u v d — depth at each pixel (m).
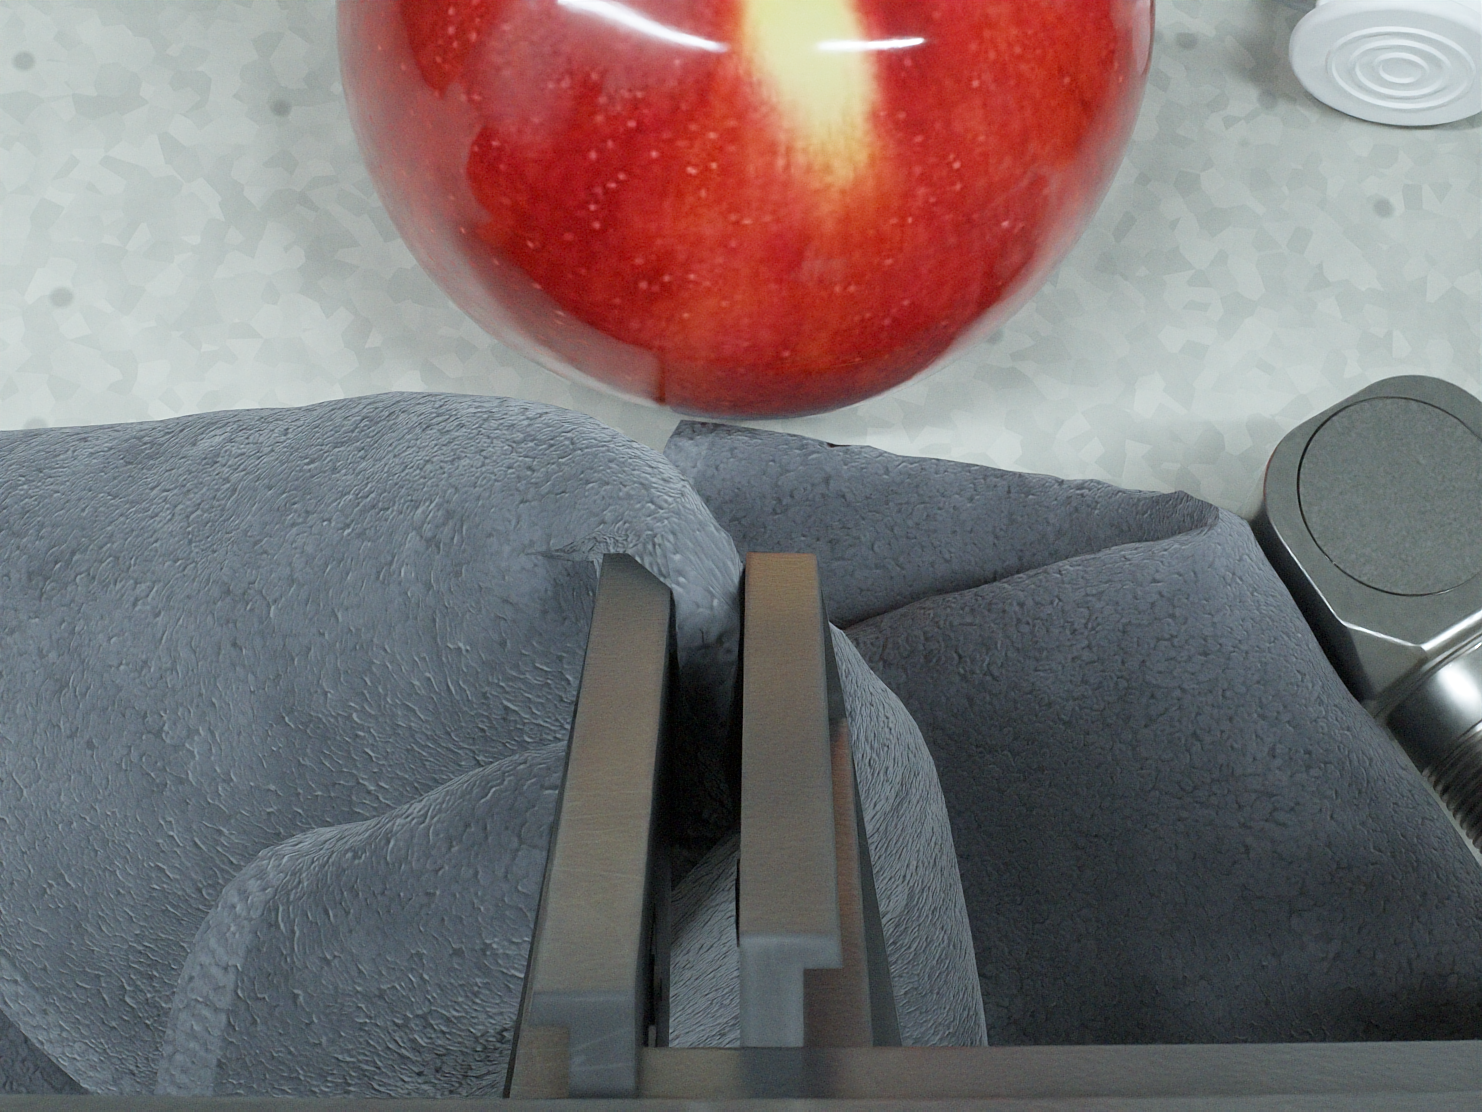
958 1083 0.178
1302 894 0.335
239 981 0.264
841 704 0.253
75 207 0.381
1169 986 0.342
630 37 0.328
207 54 0.391
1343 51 0.395
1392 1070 0.180
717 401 0.352
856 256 0.336
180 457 0.289
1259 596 0.344
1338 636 0.350
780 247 0.334
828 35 0.328
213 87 0.389
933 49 0.331
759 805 0.201
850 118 0.330
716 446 0.375
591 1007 0.174
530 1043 0.195
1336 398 0.393
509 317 0.349
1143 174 0.401
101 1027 0.293
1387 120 0.405
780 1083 0.178
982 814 0.344
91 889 0.287
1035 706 0.342
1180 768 0.338
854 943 0.211
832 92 0.329
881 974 0.241
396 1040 0.262
